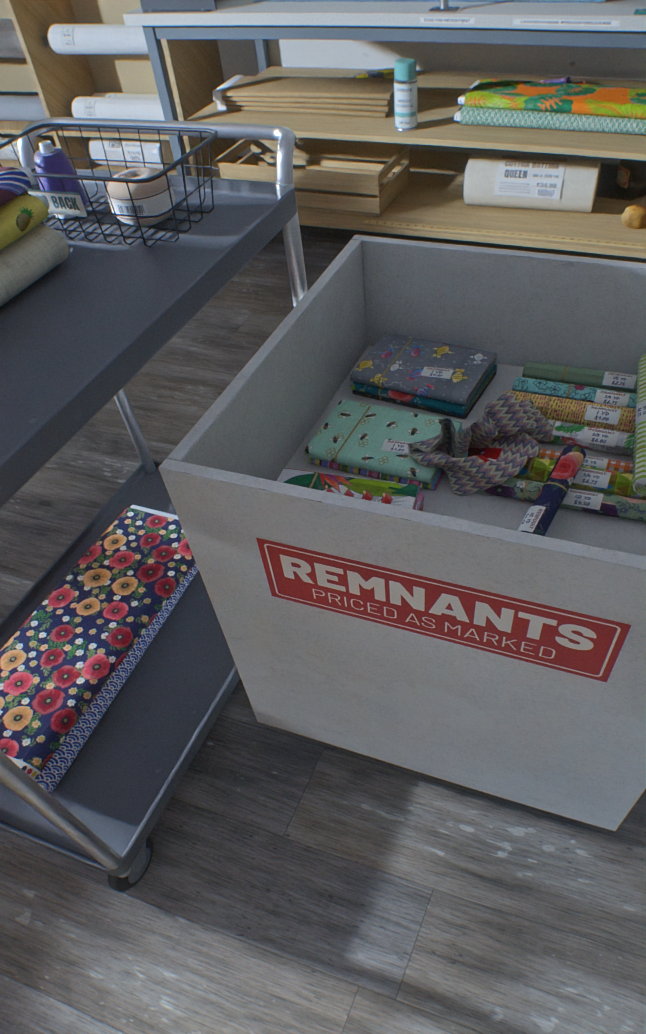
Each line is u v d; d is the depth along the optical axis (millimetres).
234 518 838
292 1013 1068
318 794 1305
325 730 1244
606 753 959
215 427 873
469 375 1153
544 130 2170
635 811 1244
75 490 1916
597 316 1121
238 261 960
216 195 1107
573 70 2532
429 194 2608
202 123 1090
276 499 781
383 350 1219
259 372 944
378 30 1994
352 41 2708
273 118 2404
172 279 933
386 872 1204
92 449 2030
